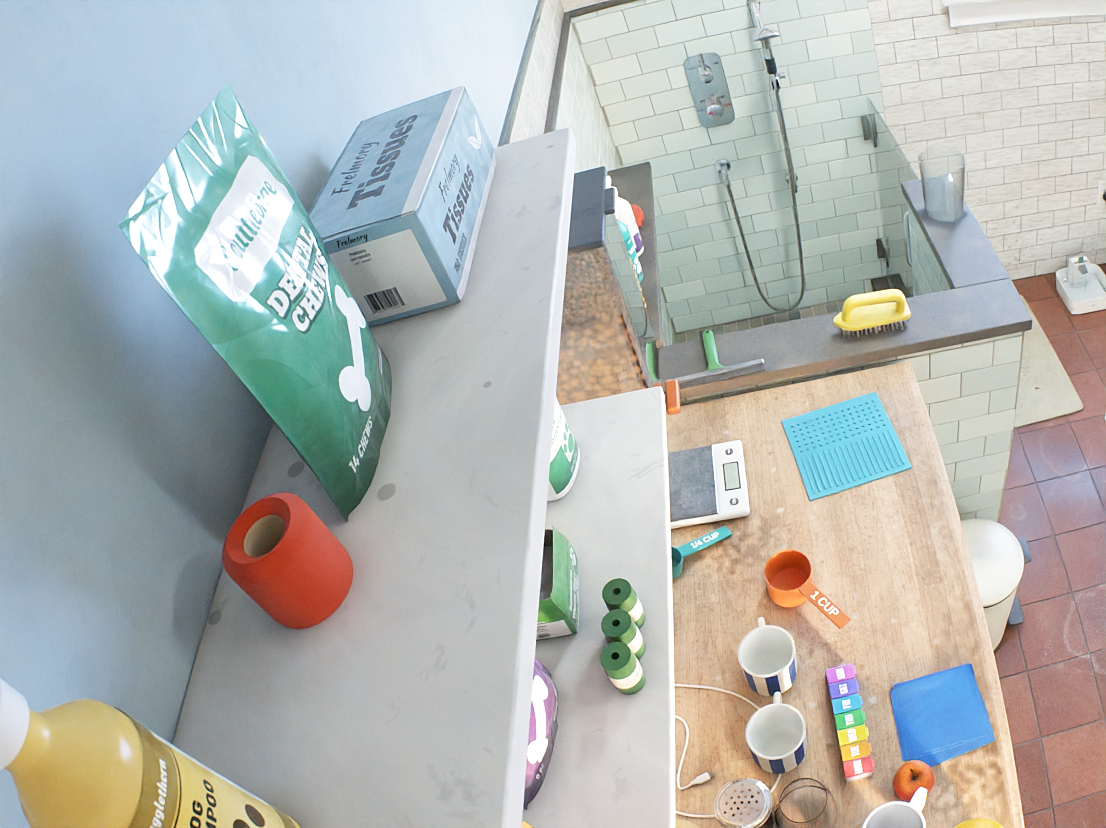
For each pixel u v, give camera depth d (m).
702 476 1.467
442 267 0.571
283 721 0.387
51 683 0.324
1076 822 1.471
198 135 0.400
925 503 1.289
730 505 1.407
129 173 0.449
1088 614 1.836
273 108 0.635
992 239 2.658
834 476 1.387
